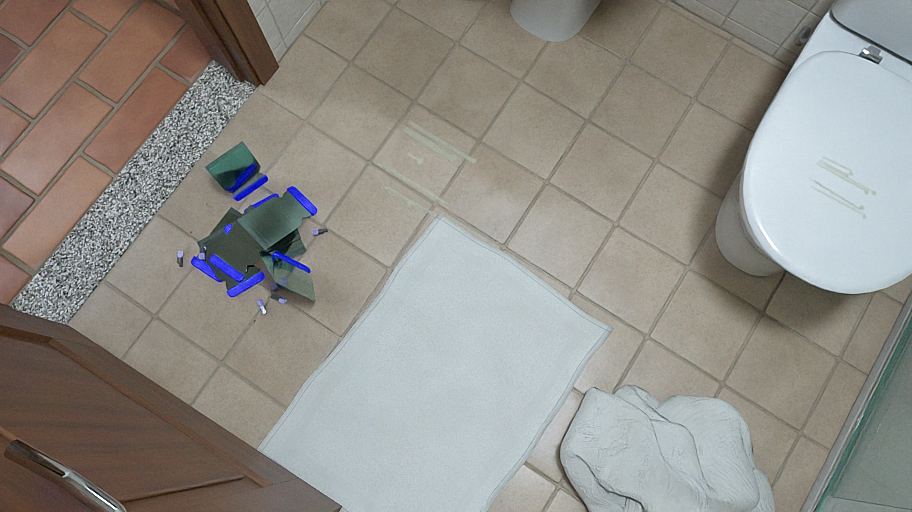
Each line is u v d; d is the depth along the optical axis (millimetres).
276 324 1667
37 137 1788
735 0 1751
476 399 1617
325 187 1753
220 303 1680
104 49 1851
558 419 1611
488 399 1617
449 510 1554
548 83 1825
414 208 1739
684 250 1711
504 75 1831
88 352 1495
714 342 1655
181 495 1001
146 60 1843
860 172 1271
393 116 1802
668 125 1794
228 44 1639
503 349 1645
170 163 1769
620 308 1675
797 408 1616
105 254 1710
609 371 1638
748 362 1643
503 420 1604
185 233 1726
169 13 1878
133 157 1773
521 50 1849
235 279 1681
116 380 1398
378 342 1648
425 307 1670
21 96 1817
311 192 1750
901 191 1262
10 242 1719
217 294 1685
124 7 1883
